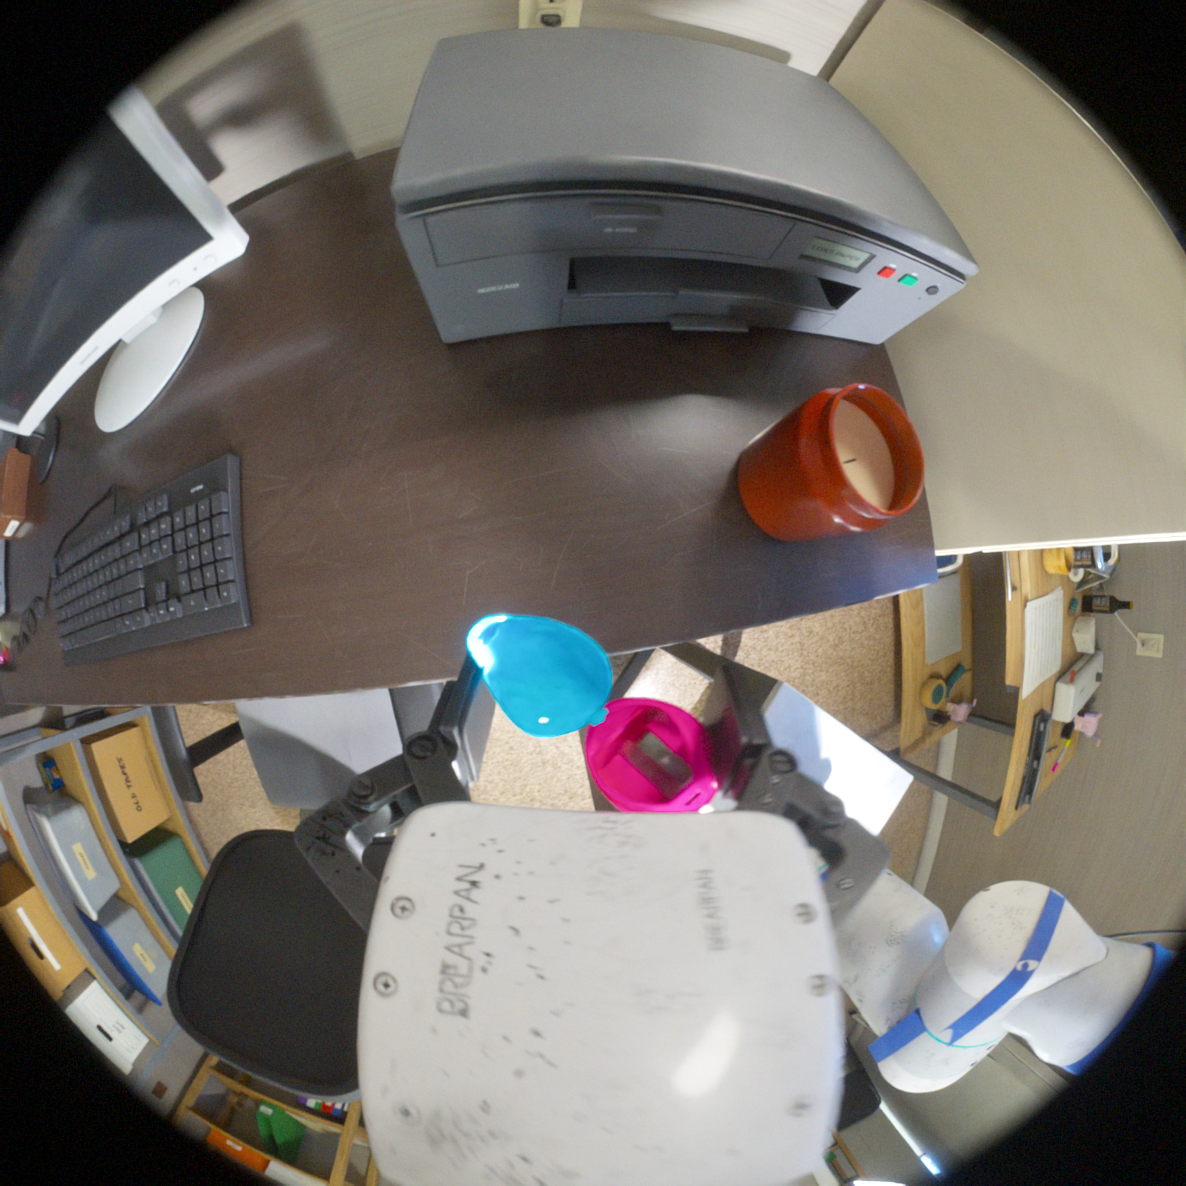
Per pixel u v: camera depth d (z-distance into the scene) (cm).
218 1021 15.1
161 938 51.0
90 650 22.5
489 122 12.3
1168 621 33.2
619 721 14.8
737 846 7.9
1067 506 18.9
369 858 55.2
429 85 11.7
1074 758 68.0
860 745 48.5
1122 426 11.0
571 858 7.6
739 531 31.5
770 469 25.8
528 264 21.0
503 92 12.3
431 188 13.0
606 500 30.3
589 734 14.9
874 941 22.5
